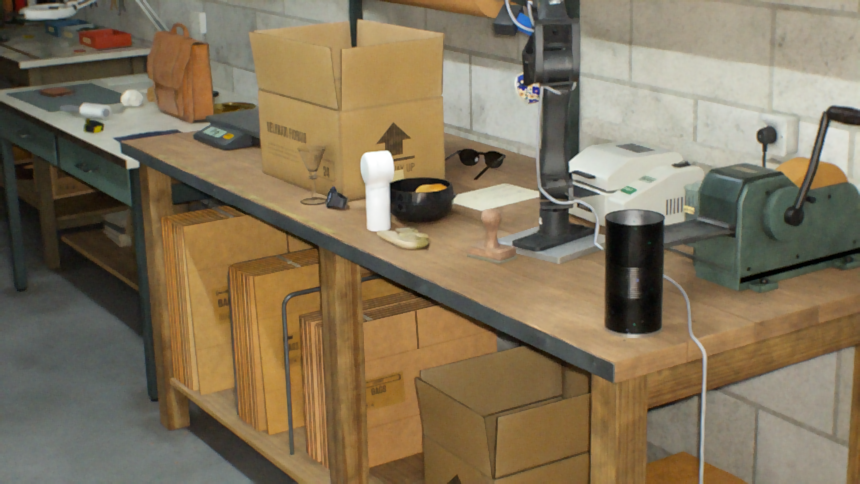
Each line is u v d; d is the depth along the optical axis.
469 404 3.284
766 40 2.962
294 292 3.551
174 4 5.597
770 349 2.558
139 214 4.283
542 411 2.996
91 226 6.512
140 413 4.368
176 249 4.002
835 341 2.655
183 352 4.087
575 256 2.832
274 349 3.744
